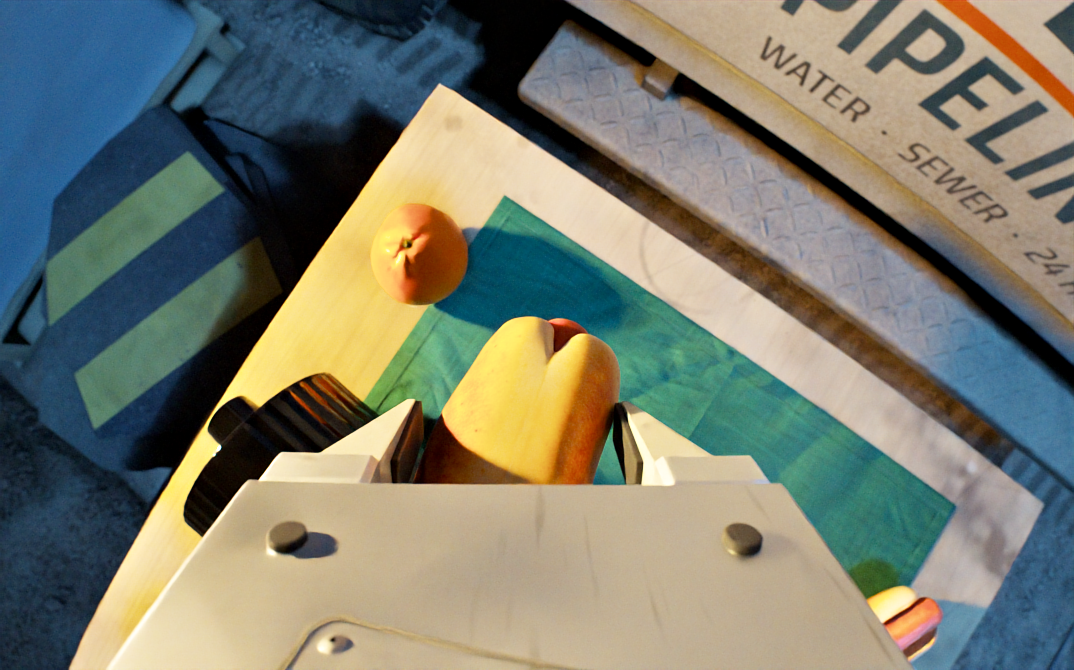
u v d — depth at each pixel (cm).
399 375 34.6
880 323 75.4
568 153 117.8
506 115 118.3
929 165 52.0
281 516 8.6
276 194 106.6
